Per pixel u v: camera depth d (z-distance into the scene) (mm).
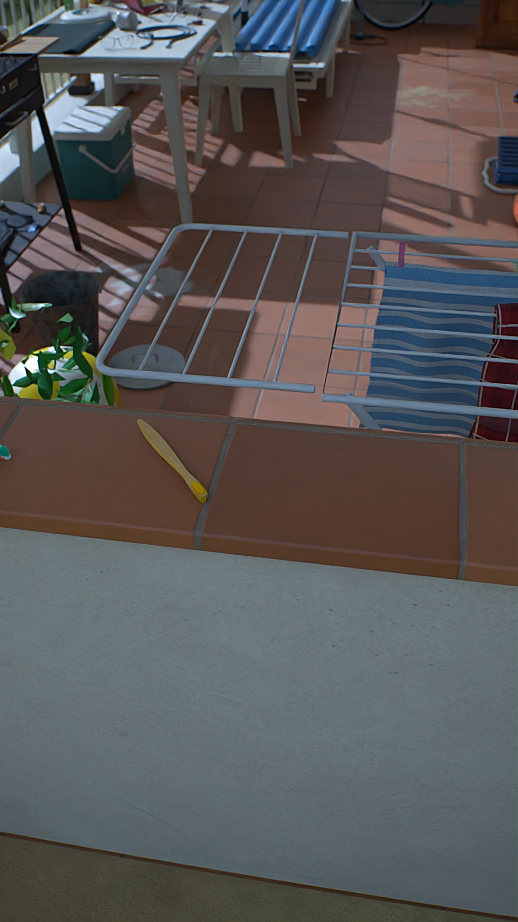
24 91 3001
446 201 3917
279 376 2819
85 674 1218
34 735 1357
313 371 2838
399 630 1038
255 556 977
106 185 3942
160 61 3285
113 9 3988
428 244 3568
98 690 1239
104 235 3695
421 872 1427
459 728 1145
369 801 1306
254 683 1160
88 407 1165
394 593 998
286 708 1185
